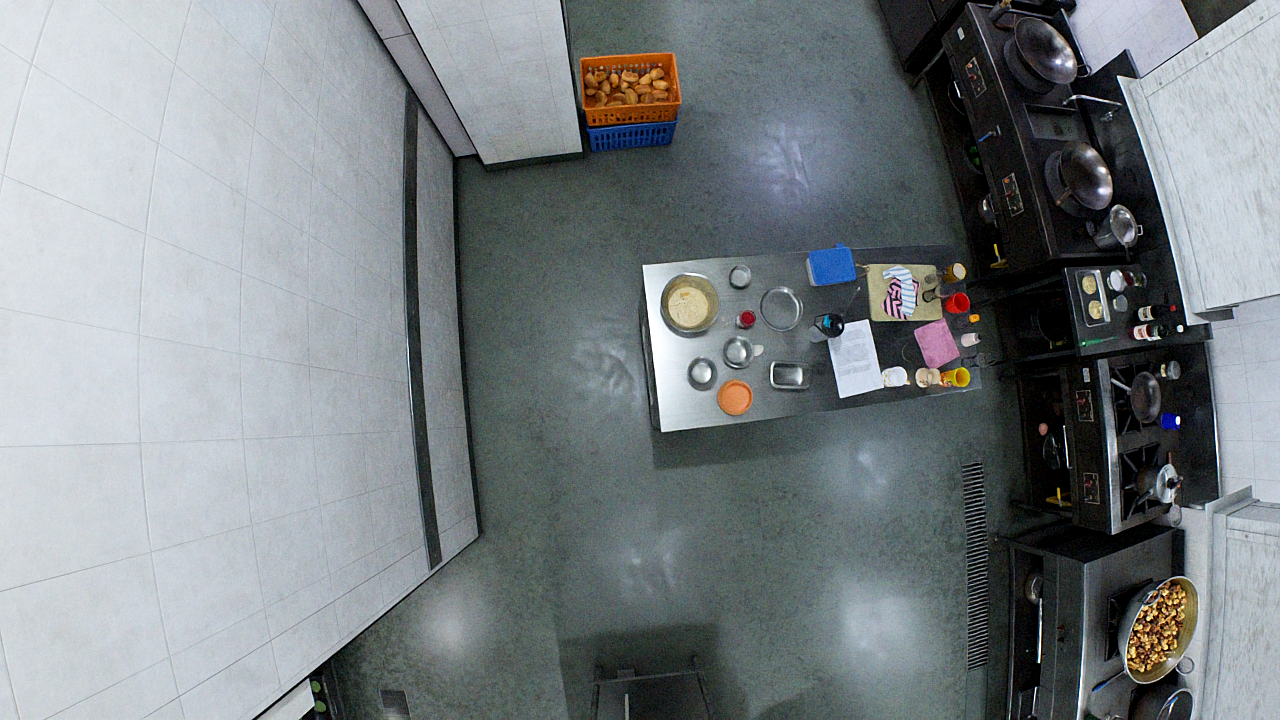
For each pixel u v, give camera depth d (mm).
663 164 3061
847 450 2905
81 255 605
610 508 2868
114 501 638
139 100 707
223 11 916
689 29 3164
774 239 3021
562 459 2893
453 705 2742
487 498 2868
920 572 2834
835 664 2779
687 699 2552
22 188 487
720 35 3162
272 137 1170
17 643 413
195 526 820
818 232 3028
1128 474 2106
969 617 2816
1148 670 1834
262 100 1113
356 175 1686
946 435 2915
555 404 2921
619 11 3176
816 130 3096
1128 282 2082
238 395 1012
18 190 481
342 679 2746
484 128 2559
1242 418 1678
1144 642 1831
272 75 1148
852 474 2891
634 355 2950
